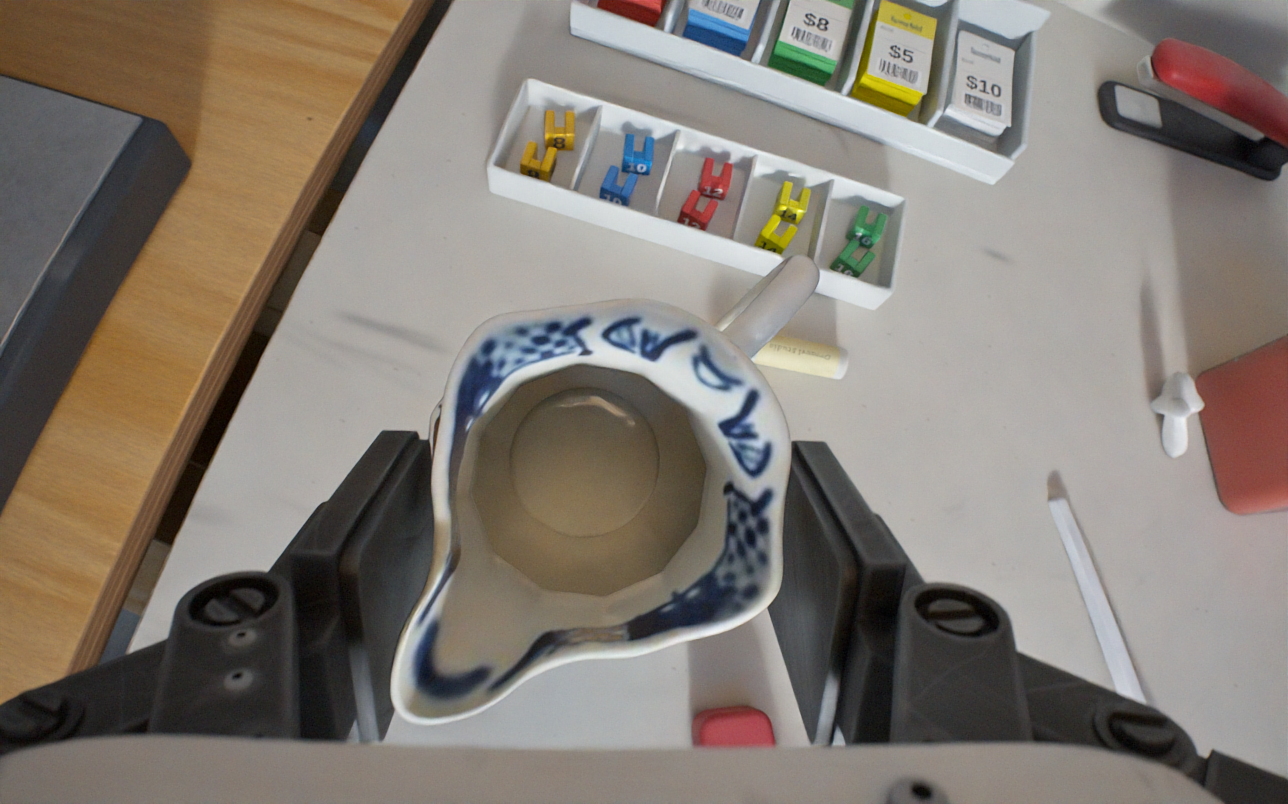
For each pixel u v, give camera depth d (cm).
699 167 39.8
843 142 42.1
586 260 37.4
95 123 31.2
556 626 11.8
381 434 11.5
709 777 5.0
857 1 45.0
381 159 37.4
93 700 6.8
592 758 5.2
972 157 41.2
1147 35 48.8
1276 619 37.3
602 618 12.6
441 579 10.3
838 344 38.1
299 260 80.7
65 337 30.2
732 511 12.5
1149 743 6.8
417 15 42.1
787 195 38.3
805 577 10.5
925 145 41.5
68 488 30.4
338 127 37.8
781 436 11.4
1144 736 6.8
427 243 36.4
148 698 6.9
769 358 35.9
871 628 8.8
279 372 33.4
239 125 36.8
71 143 30.8
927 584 8.7
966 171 42.4
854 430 36.8
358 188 36.7
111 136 31.1
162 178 33.3
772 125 41.7
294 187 36.2
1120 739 7.0
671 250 38.3
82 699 6.7
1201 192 45.8
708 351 11.3
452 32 40.4
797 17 40.8
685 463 19.8
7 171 29.9
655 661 32.1
